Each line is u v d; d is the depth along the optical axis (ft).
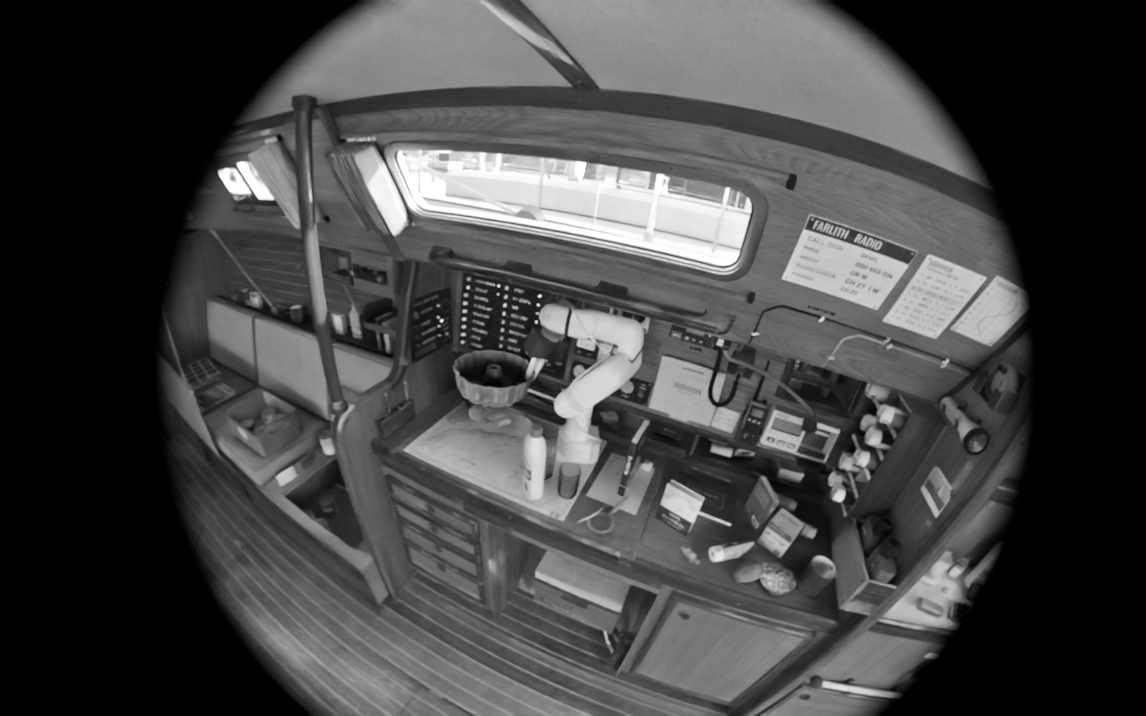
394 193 2.787
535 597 4.464
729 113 1.565
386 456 3.835
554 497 3.735
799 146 1.565
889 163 1.402
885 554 2.289
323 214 3.514
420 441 4.115
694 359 3.891
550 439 4.515
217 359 6.742
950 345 2.008
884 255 1.793
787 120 1.477
